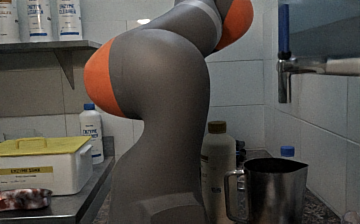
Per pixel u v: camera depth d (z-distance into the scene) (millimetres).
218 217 816
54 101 1530
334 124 872
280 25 394
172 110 567
